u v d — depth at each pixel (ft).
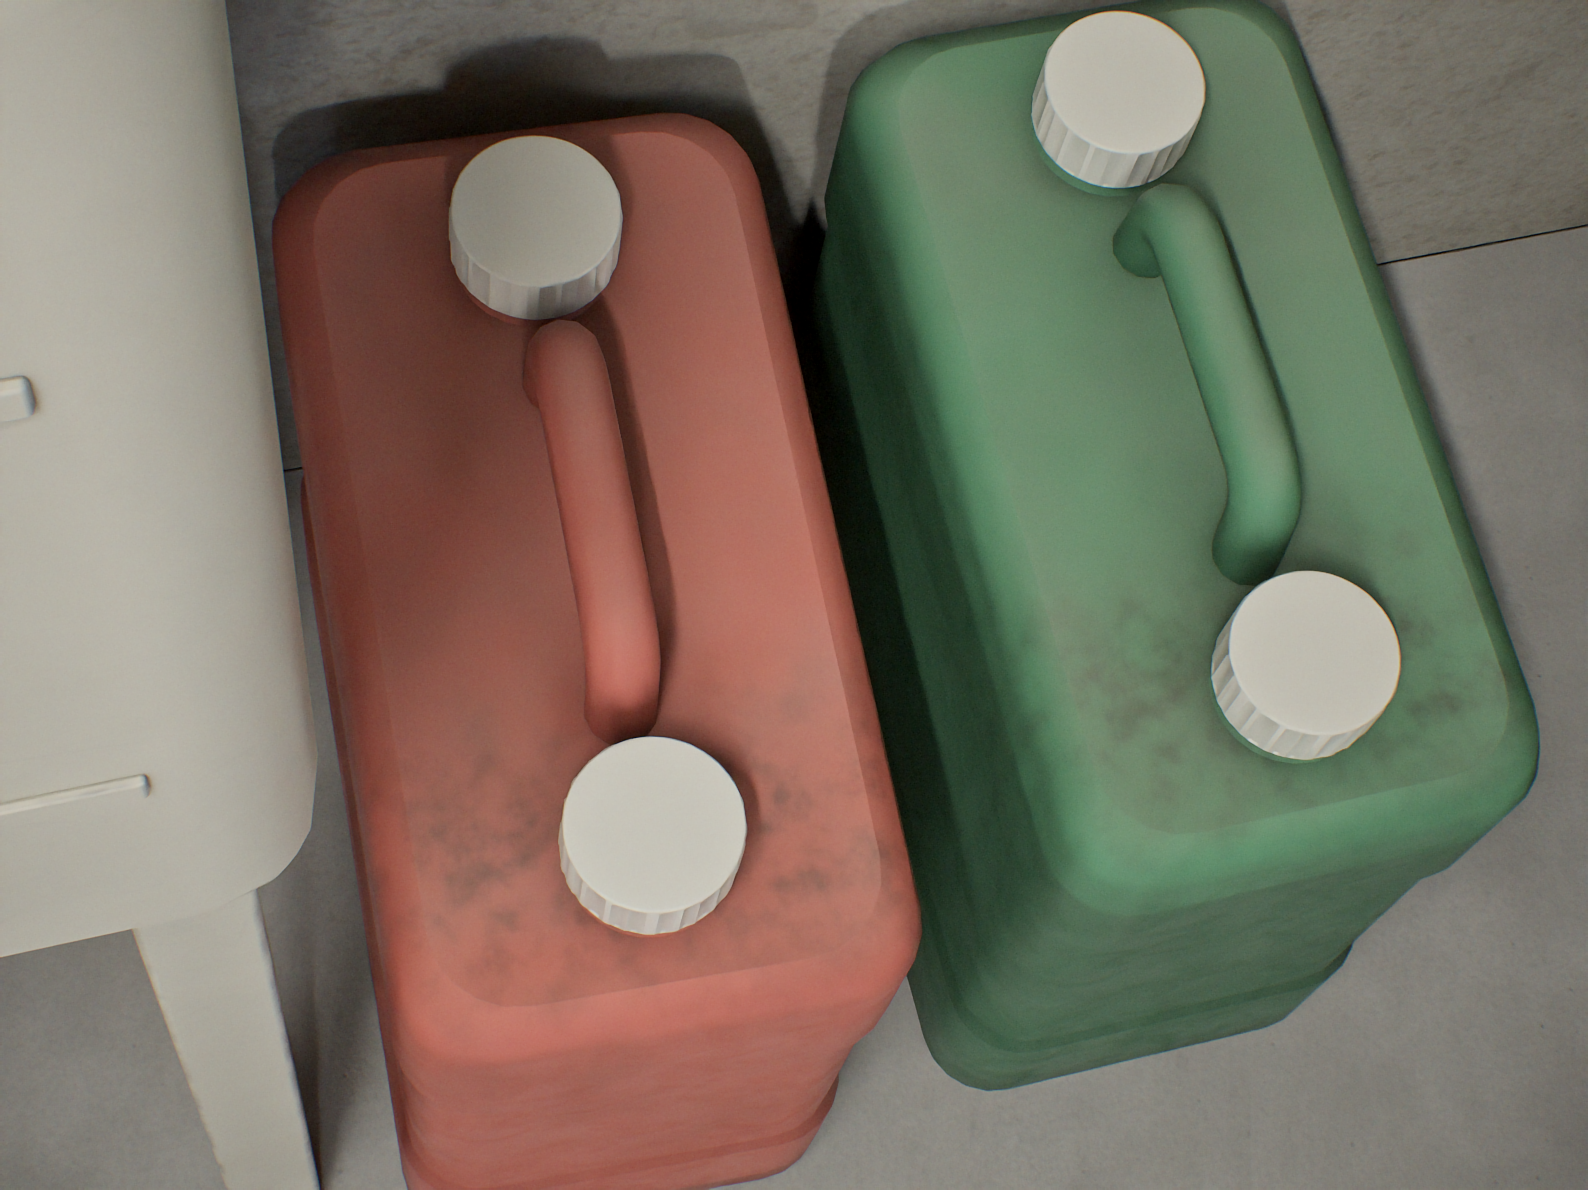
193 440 1.705
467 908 3.236
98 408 1.607
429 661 3.334
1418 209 4.801
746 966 3.247
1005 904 3.750
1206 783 3.383
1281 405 3.569
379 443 3.423
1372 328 3.621
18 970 4.291
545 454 3.441
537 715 3.325
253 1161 3.821
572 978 3.221
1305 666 3.327
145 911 2.457
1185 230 3.439
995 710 3.567
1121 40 3.599
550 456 3.284
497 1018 3.202
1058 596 3.447
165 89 1.383
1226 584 3.476
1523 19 4.276
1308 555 3.501
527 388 3.441
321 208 3.524
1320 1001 4.489
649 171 3.590
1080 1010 3.966
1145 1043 4.272
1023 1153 4.355
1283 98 3.726
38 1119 4.218
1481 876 4.590
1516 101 4.522
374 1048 4.307
